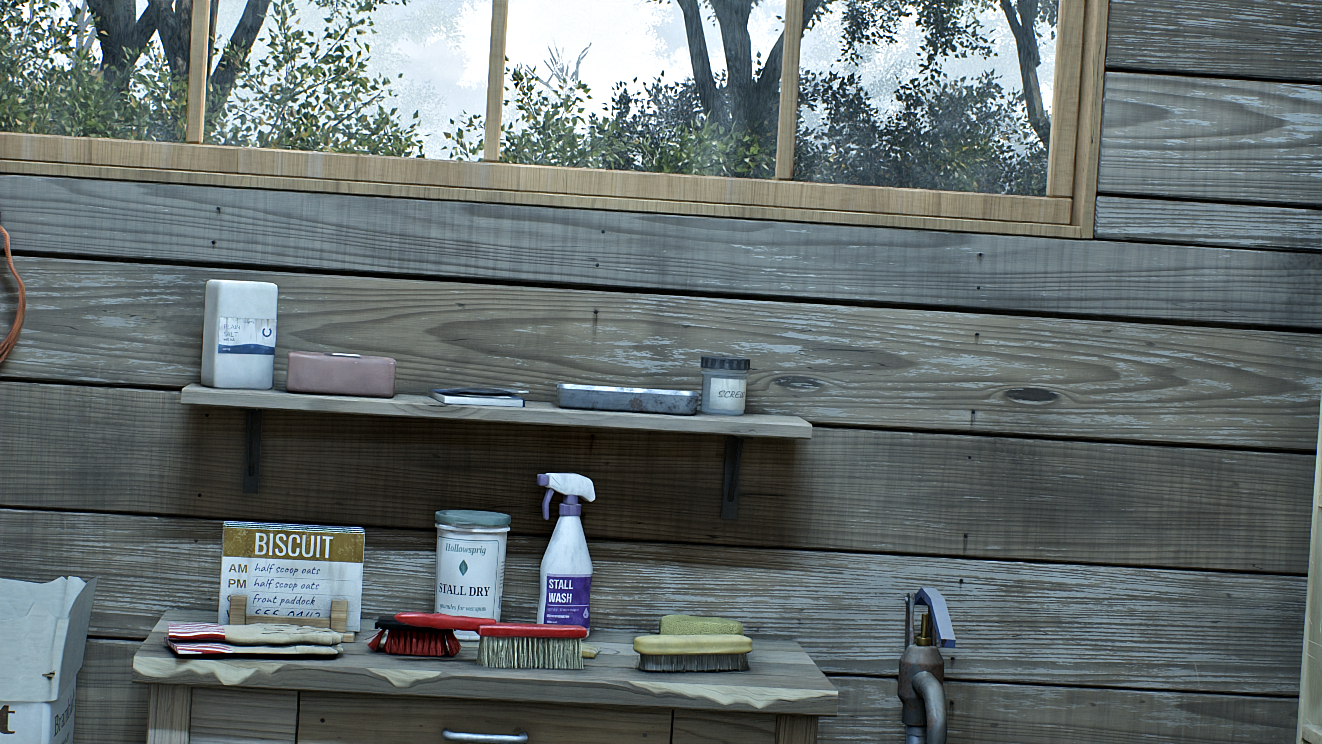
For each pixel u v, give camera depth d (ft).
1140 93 15.610
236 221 15.299
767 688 13.924
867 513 15.621
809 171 91.221
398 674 13.789
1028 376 15.643
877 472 15.613
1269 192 15.689
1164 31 15.596
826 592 15.626
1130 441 15.776
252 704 13.878
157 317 15.293
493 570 14.835
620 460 15.510
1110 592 15.738
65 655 14.223
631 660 14.524
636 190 15.691
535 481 15.483
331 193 15.397
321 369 14.861
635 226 15.451
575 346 15.459
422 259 15.379
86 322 15.268
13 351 15.249
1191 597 15.771
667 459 15.528
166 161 15.503
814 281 15.535
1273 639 15.817
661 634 14.944
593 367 15.472
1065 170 15.853
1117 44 15.582
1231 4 15.615
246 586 14.552
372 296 15.368
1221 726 15.826
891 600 15.654
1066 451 15.681
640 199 15.444
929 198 15.807
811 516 15.600
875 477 15.614
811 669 14.590
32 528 15.304
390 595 15.459
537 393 15.458
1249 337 15.719
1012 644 15.714
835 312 15.550
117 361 15.290
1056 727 15.761
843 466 15.598
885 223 15.540
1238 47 15.630
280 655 13.997
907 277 15.570
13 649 13.892
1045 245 15.615
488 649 14.073
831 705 13.929
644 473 15.523
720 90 93.375
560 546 15.037
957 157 92.169
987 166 100.841
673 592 15.567
